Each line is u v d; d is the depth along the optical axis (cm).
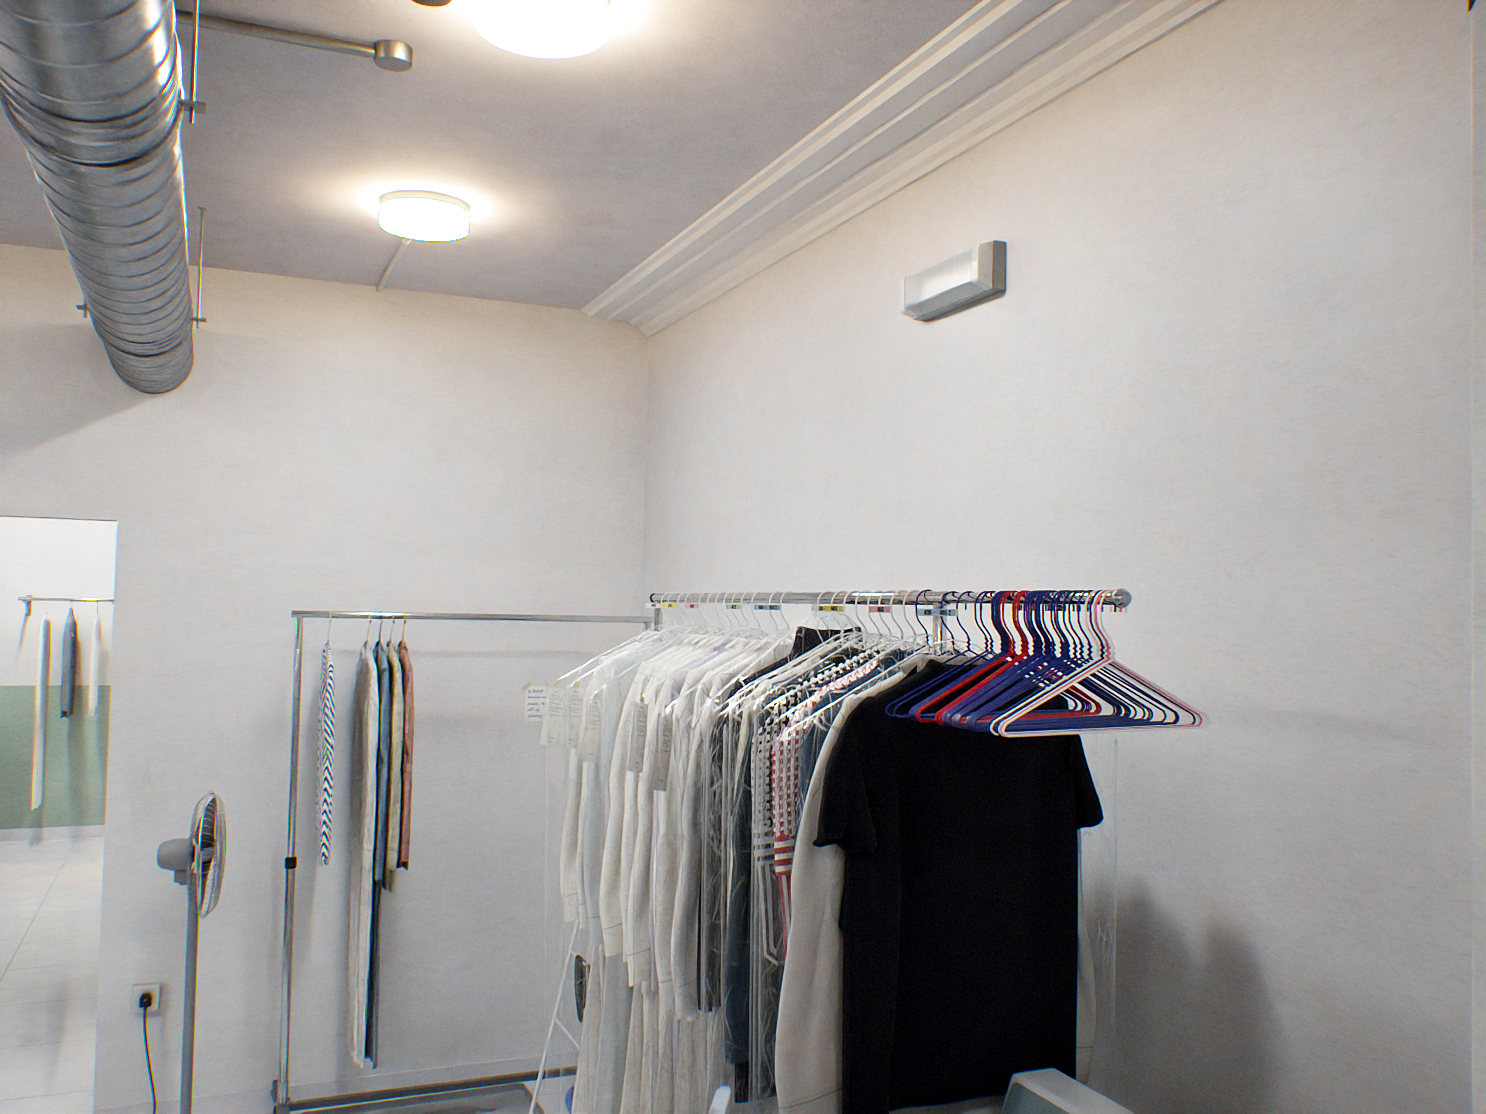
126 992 441.8
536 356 505.0
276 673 463.8
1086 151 262.4
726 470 439.6
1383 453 193.3
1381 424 193.8
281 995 434.4
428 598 485.9
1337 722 199.4
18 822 955.4
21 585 960.5
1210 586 225.7
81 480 440.7
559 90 294.4
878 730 202.2
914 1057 206.3
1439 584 183.8
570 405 509.9
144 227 253.9
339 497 474.1
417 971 480.5
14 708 956.4
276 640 464.1
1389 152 194.2
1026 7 245.5
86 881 821.1
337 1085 467.3
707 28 261.3
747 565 419.5
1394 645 190.3
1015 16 249.3
